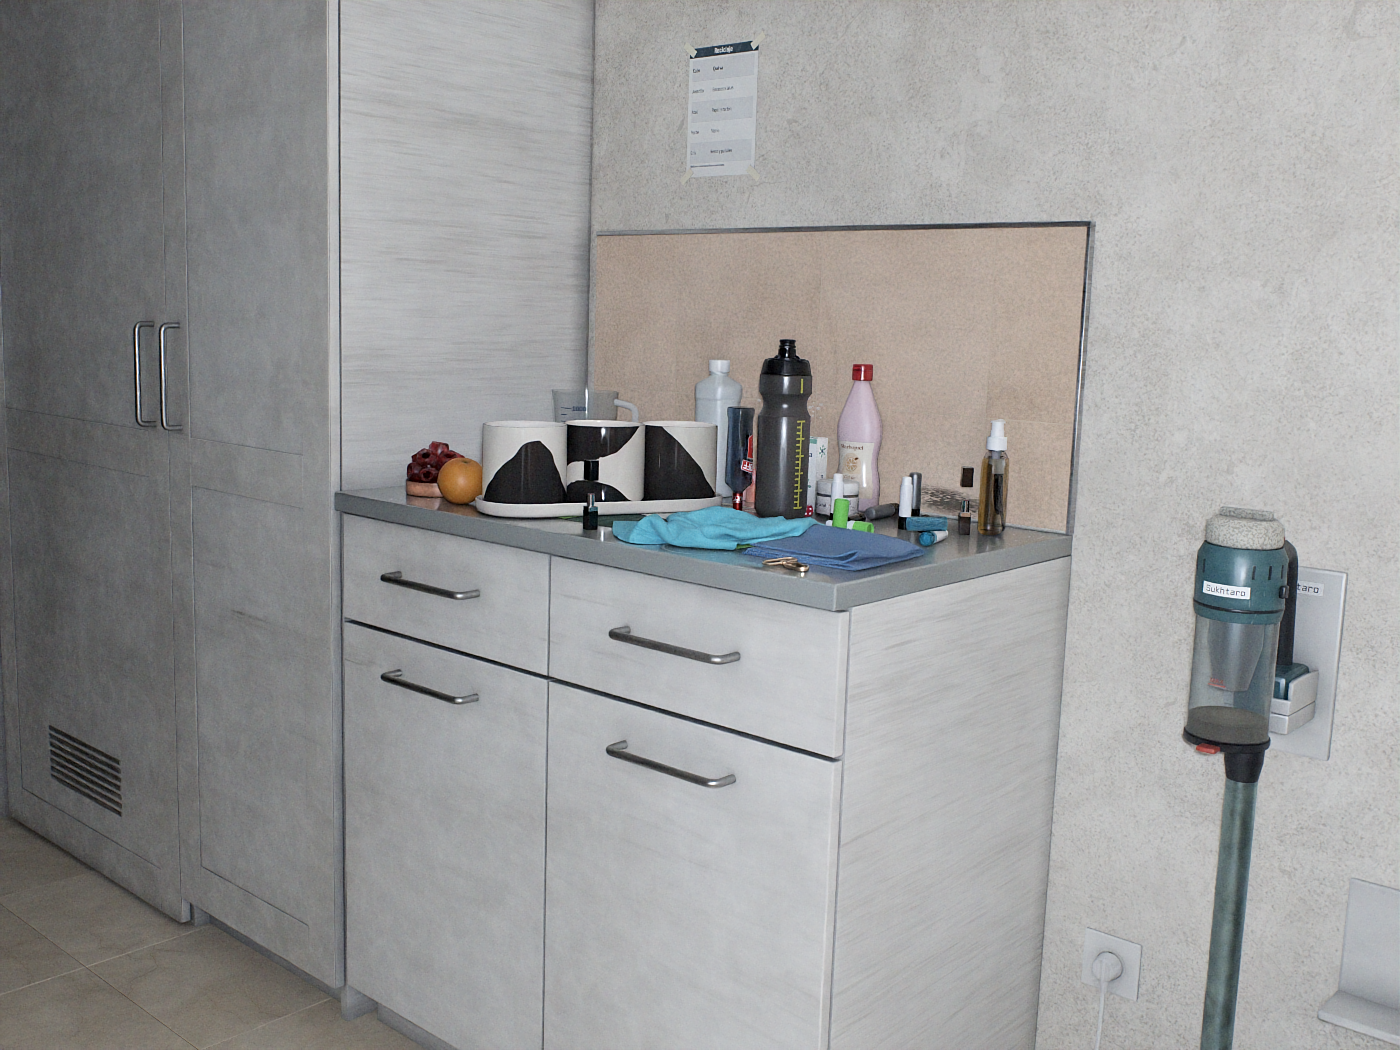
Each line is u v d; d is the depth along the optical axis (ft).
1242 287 5.711
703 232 7.555
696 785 5.543
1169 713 6.087
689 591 5.473
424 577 6.611
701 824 5.543
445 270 7.435
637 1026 5.901
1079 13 6.072
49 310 9.061
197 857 8.358
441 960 6.800
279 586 7.477
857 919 5.317
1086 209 6.134
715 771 5.467
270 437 7.405
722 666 5.393
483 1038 6.631
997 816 6.083
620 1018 5.968
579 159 8.060
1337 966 5.695
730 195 7.476
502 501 6.248
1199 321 5.843
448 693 6.567
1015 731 6.112
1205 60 5.726
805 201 7.149
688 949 5.655
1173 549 6.009
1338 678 5.594
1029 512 6.405
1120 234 6.040
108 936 8.456
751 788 5.349
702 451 6.586
